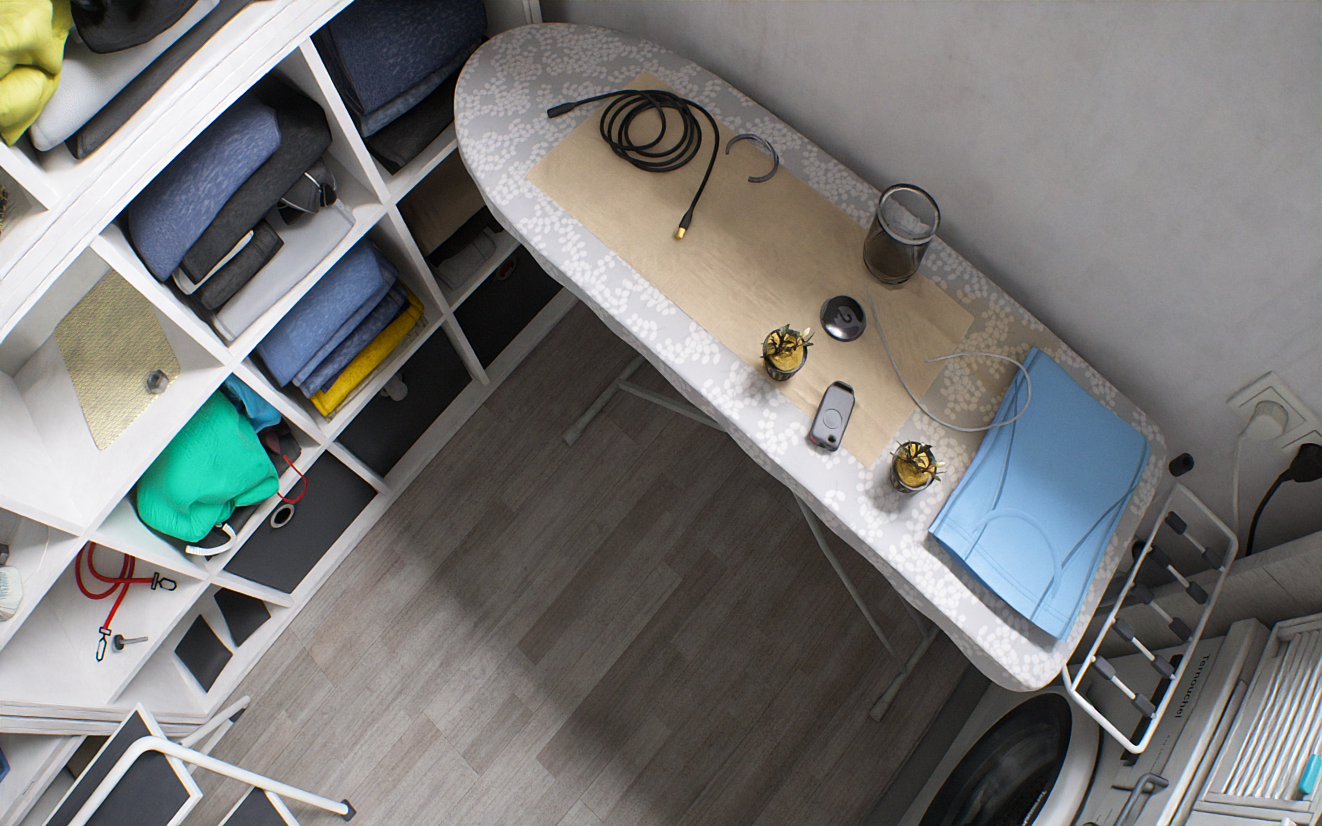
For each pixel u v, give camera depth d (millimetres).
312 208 1003
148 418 978
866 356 823
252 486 1193
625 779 1493
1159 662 709
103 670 1179
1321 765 498
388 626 1596
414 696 1546
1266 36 448
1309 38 422
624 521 1680
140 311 1036
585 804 1475
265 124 873
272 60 766
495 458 1729
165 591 1234
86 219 675
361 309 1236
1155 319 732
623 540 1665
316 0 763
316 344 1171
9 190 648
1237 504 764
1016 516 733
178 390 993
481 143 926
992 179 784
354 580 1630
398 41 980
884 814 1458
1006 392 810
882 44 761
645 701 1548
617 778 1493
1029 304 879
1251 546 777
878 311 842
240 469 1153
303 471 1326
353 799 1466
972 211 844
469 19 1037
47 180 637
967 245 893
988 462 753
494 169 913
